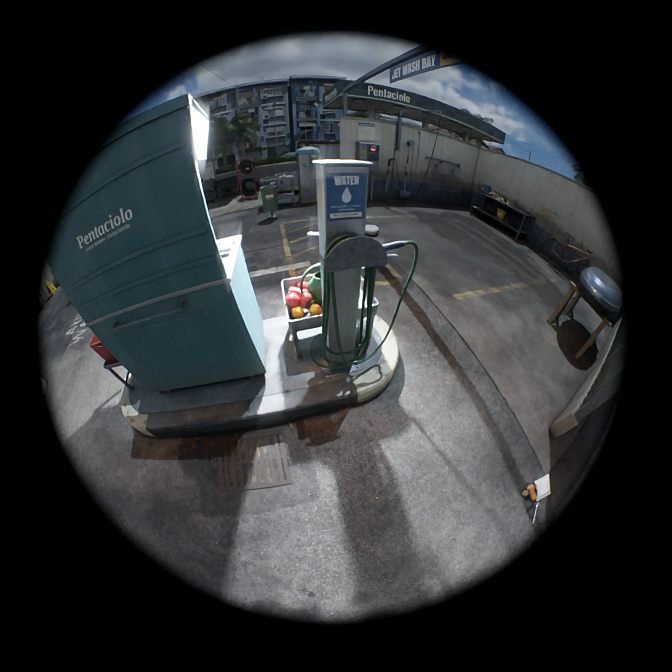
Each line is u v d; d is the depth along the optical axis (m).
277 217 4.173
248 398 1.245
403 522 0.831
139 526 0.603
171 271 0.676
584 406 0.729
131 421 1.027
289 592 0.522
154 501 0.779
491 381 1.428
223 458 1.088
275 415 1.208
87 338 1.773
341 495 0.971
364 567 0.651
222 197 6.764
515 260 3.047
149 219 0.513
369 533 0.803
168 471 0.959
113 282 0.591
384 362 1.432
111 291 0.606
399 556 0.681
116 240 0.495
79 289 0.513
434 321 1.914
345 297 0.966
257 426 1.253
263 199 3.679
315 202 4.990
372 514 0.883
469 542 0.652
